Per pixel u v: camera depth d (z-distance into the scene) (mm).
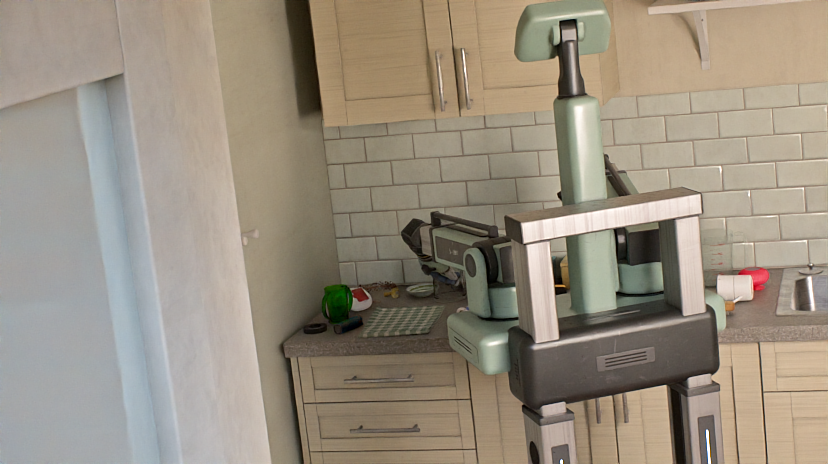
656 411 4332
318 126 4974
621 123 4756
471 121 4873
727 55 4642
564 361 3573
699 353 3656
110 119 1709
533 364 3556
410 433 4532
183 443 1781
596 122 3622
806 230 4685
